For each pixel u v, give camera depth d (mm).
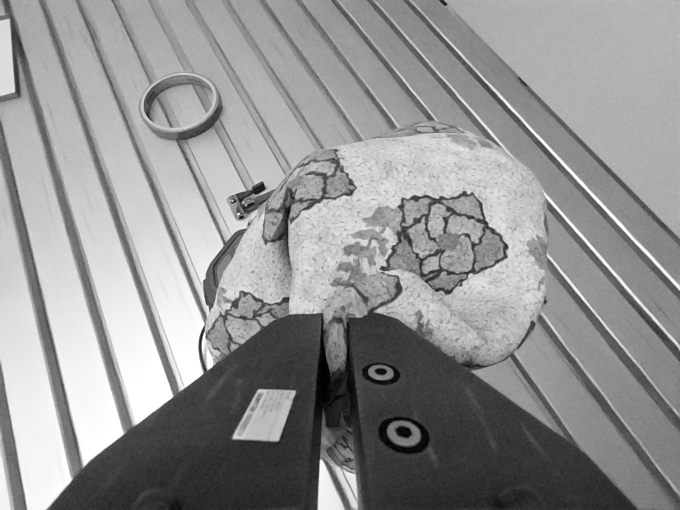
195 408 62
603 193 342
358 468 64
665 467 256
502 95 388
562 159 357
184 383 275
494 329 128
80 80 392
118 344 285
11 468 256
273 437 54
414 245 139
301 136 365
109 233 322
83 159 353
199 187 349
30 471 252
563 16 327
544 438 54
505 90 391
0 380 282
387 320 101
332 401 96
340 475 263
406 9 441
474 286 149
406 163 149
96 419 265
